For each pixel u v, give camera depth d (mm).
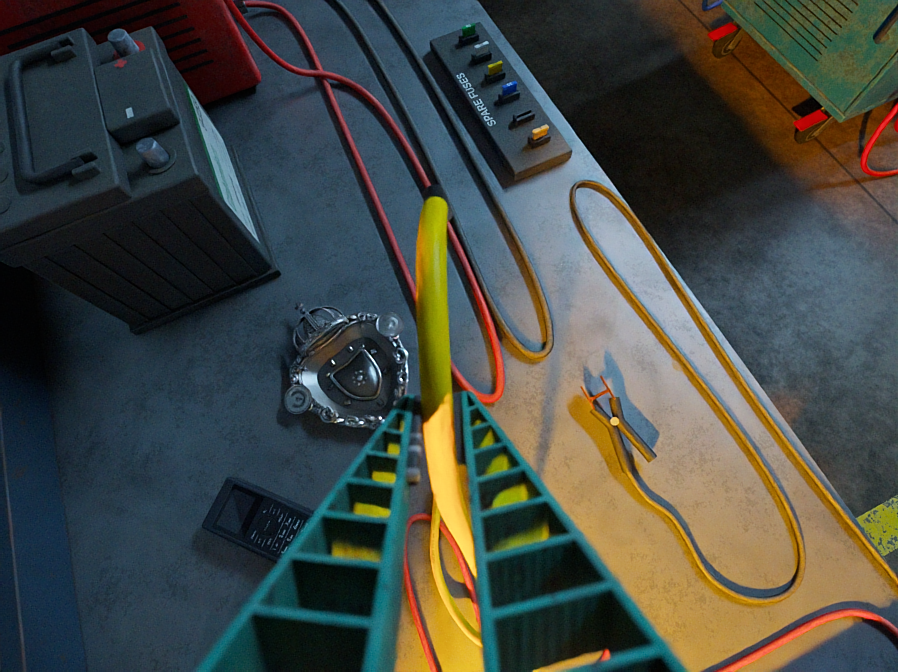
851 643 391
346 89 646
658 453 454
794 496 434
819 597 404
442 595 412
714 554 420
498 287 526
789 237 1224
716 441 455
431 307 113
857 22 1056
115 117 389
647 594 412
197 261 475
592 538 430
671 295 512
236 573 435
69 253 402
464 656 402
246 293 540
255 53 682
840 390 1076
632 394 475
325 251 555
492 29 673
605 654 393
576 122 1397
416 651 406
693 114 1385
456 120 616
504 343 502
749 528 426
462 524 150
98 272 433
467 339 506
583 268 529
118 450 482
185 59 577
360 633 59
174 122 403
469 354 500
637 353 490
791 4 1171
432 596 420
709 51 1472
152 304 501
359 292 533
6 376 465
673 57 1470
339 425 480
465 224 558
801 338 1125
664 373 481
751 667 389
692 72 1444
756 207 1261
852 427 1046
